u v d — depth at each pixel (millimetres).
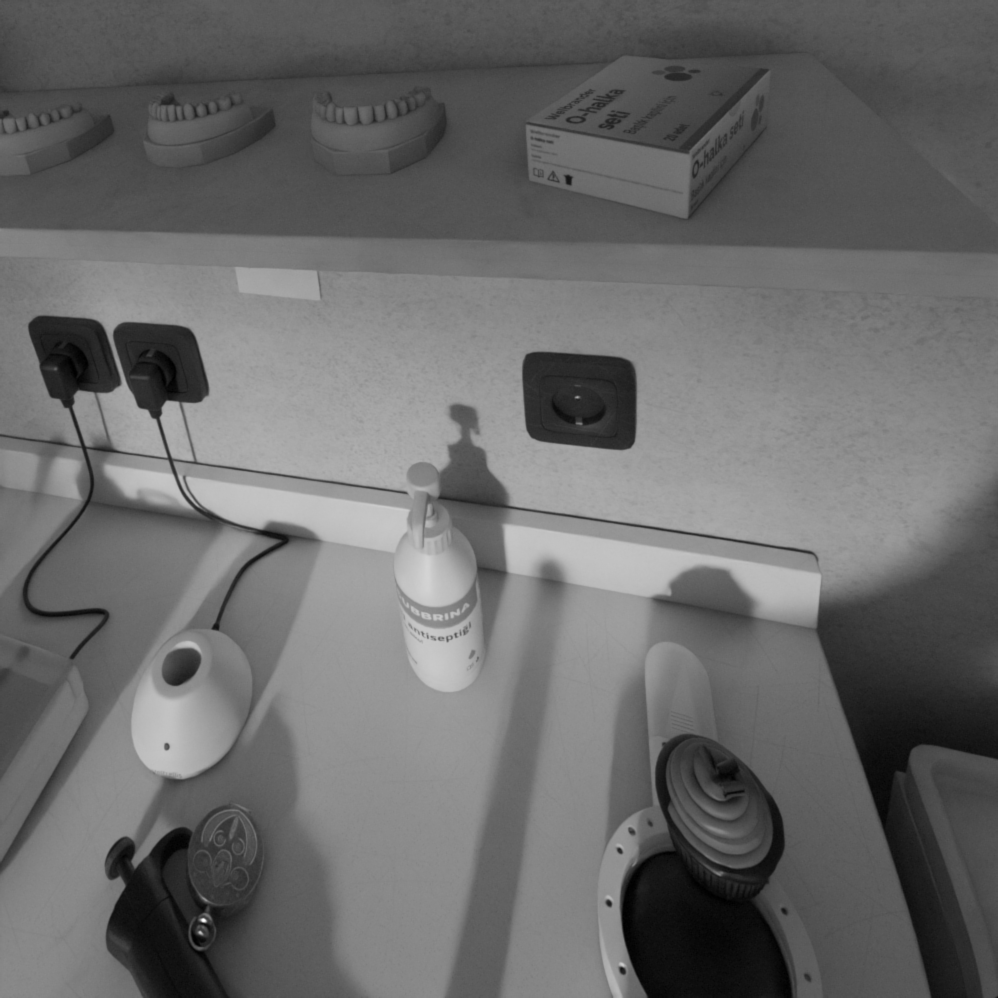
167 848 478
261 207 334
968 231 240
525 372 550
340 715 543
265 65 530
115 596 659
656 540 572
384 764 511
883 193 268
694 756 425
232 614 627
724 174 294
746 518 555
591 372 533
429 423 613
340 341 607
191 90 530
